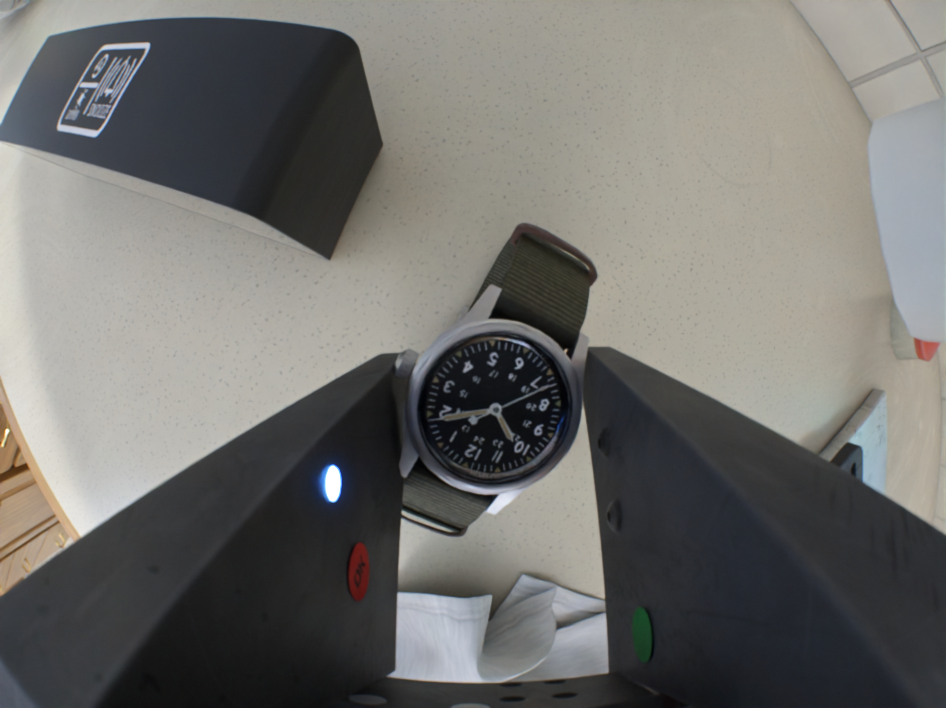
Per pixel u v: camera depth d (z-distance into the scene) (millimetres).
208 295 127
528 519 151
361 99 87
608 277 147
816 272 163
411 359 81
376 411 70
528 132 138
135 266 120
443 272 138
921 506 226
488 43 132
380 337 138
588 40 137
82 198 110
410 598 136
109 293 119
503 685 55
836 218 164
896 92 123
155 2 100
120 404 124
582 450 151
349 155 100
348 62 68
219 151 62
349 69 71
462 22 129
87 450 121
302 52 62
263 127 63
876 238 172
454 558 149
